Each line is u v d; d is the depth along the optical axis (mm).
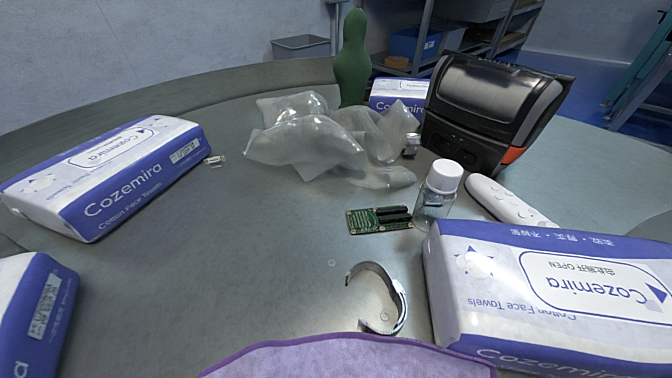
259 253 265
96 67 1278
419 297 230
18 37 1083
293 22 1833
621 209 311
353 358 192
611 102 2141
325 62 606
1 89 1123
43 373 175
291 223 296
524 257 189
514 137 299
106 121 422
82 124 397
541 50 3332
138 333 209
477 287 175
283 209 312
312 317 217
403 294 212
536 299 167
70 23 1157
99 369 192
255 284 239
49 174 268
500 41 2809
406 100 432
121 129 338
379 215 298
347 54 420
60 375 189
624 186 342
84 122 398
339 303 226
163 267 253
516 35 3178
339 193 334
